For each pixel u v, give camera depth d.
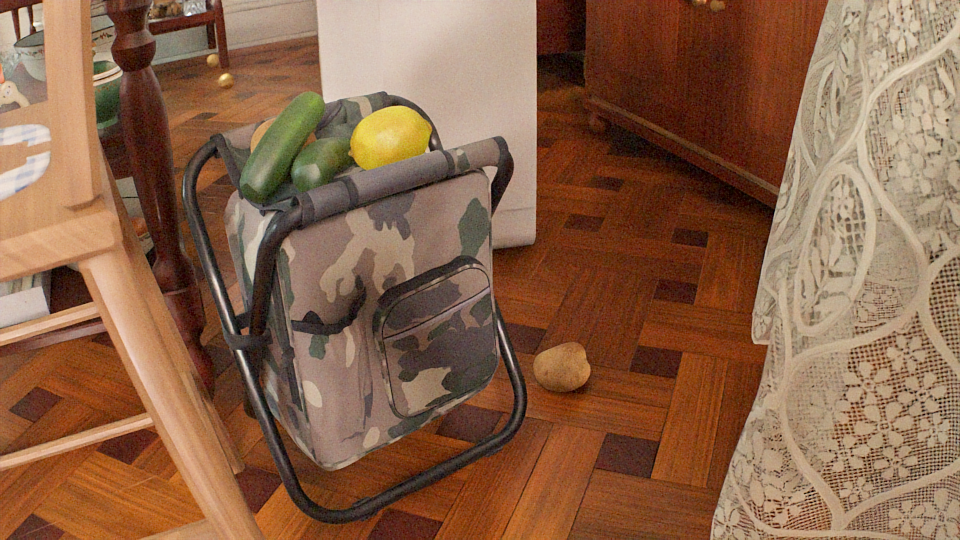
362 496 0.985
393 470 1.029
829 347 0.497
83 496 0.960
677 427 1.089
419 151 0.894
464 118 1.376
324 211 0.744
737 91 1.538
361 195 0.761
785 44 1.376
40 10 2.934
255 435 1.091
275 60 3.131
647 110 1.869
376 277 0.875
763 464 0.554
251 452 1.058
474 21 1.298
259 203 0.833
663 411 1.123
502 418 1.123
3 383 1.183
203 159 0.896
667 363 1.227
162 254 1.019
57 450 0.838
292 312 0.826
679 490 0.977
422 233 0.894
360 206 0.828
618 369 1.220
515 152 1.427
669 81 1.743
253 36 3.434
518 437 1.085
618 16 1.859
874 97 0.428
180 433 0.472
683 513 0.940
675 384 1.178
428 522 0.945
